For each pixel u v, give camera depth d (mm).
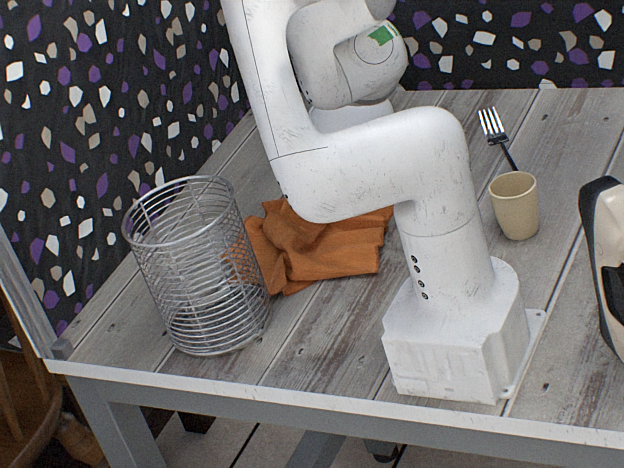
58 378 1878
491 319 1146
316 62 1262
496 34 1602
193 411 1379
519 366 1182
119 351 1398
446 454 2163
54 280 1445
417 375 1178
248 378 1294
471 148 1549
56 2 1427
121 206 1551
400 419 1227
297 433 2315
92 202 1500
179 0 1643
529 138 1530
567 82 1600
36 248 1415
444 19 1623
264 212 1560
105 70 1512
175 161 1651
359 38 1300
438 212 1096
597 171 1430
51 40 1422
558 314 1240
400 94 1720
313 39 1239
